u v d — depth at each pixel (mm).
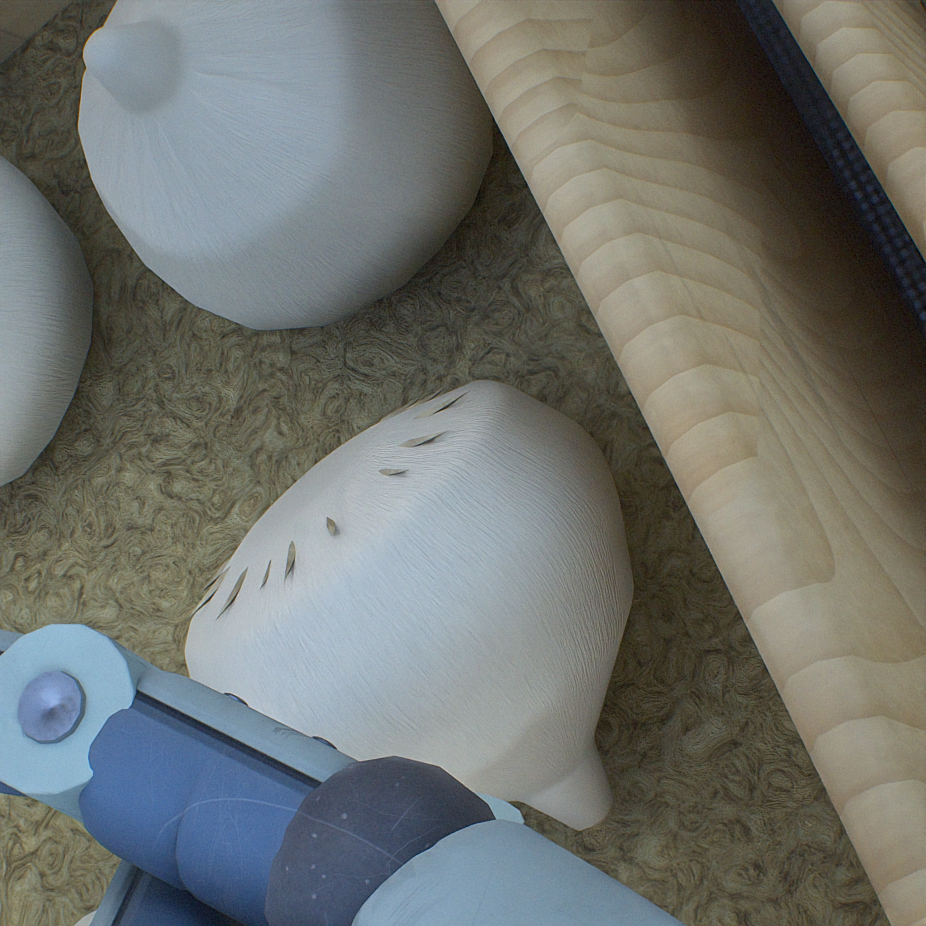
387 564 272
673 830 309
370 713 272
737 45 337
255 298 317
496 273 329
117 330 363
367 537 273
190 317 355
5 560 372
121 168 312
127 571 358
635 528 315
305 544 280
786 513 254
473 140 311
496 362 327
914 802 242
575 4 290
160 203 310
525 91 269
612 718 314
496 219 330
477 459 278
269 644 275
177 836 185
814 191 328
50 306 345
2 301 340
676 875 308
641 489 316
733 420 256
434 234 315
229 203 306
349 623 272
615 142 274
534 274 326
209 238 310
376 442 292
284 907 179
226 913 188
